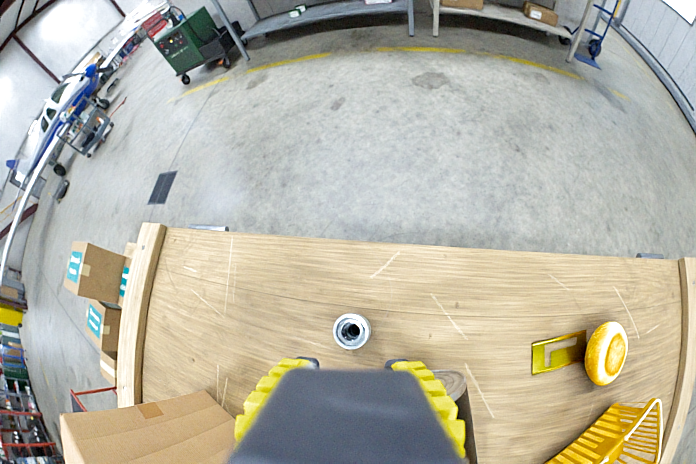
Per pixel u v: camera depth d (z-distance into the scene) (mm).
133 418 118
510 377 190
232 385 239
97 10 4002
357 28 1755
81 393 624
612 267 192
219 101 1723
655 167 782
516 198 973
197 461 126
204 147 1524
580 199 892
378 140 1218
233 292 280
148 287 304
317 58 1643
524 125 1093
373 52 1541
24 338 1941
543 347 189
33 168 3062
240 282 283
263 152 1354
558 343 187
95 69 2401
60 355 1278
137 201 1545
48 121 2228
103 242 1529
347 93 1400
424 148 1151
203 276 297
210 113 1684
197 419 180
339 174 1188
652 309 150
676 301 130
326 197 1157
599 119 1005
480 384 195
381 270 256
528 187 976
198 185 1393
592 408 142
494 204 986
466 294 230
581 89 1114
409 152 1158
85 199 2015
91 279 655
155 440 116
